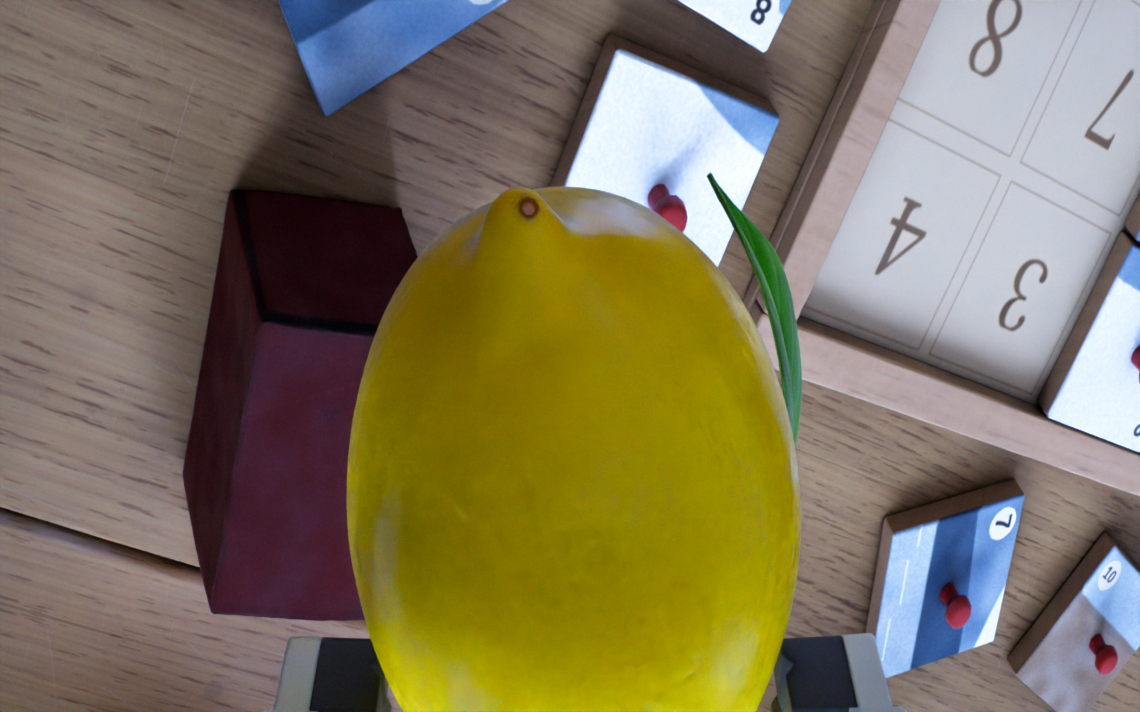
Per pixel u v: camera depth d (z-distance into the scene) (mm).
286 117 426
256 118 424
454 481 186
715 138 465
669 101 454
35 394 438
